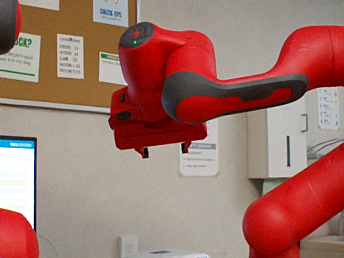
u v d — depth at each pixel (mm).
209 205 1988
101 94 1724
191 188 1940
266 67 2266
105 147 1731
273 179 2137
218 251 1997
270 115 2063
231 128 2095
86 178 1678
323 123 2499
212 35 2079
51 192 1600
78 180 1660
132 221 1770
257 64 2230
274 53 2310
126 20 1810
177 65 849
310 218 889
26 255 547
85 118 1696
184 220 1907
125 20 1807
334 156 912
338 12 2701
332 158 912
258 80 818
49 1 1635
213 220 1994
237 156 2103
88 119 1702
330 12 2648
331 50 827
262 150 2064
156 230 1827
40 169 1585
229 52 2129
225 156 2061
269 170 2031
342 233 2374
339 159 900
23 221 569
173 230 1872
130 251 1723
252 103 836
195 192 1950
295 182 921
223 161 2052
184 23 1993
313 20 2536
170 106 835
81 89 1680
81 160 1673
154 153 1851
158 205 1841
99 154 1715
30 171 1464
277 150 2071
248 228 882
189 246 1911
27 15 1586
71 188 1643
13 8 678
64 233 1613
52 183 1605
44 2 1624
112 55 1761
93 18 1729
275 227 856
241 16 2197
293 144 2140
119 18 1793
